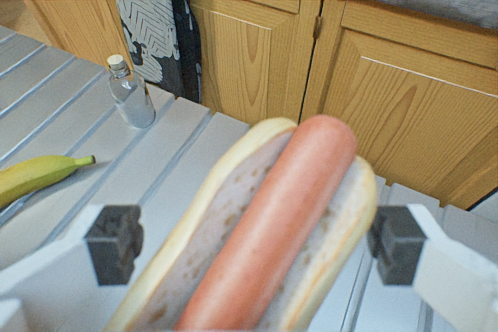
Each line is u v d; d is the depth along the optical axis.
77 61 0.495
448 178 0.705
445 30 0.476
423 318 0.312
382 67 0.569
